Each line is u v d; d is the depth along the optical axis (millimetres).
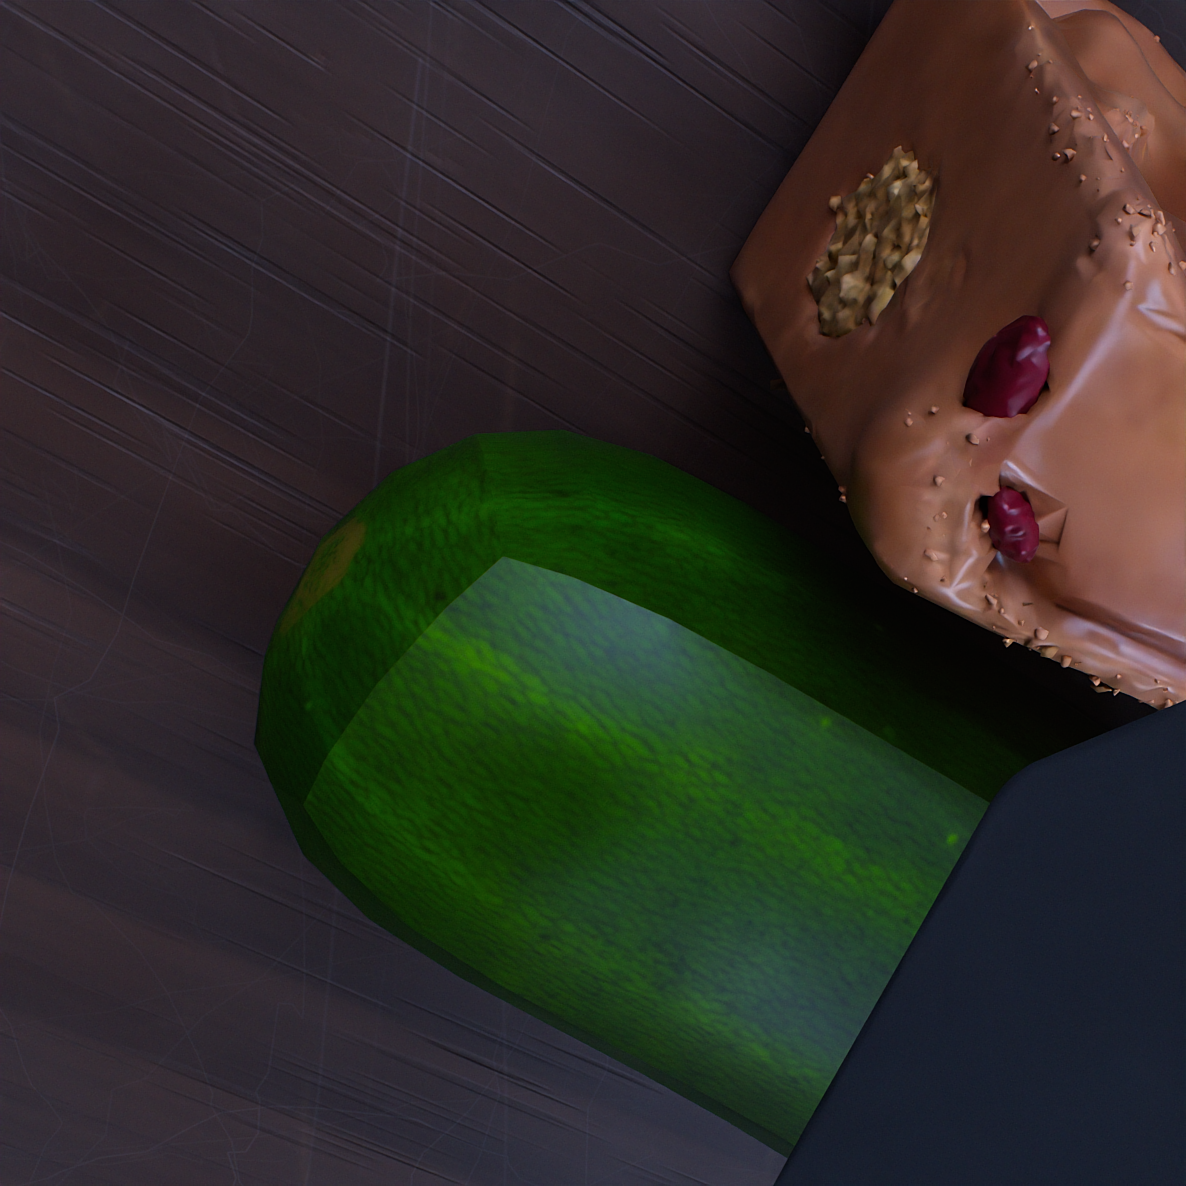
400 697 143
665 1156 209
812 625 153
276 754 151
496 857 147
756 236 171
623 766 145
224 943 185
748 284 170
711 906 151
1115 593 139
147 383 165
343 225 165
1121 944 90
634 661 144
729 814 149
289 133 161
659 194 172
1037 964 92
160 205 161
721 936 153
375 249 167
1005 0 149
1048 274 132
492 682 142
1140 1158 86
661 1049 162
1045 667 201
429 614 143
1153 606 140
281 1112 193
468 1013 195
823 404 152
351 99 162
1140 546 138
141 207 160
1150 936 89
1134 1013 88
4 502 165
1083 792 94
